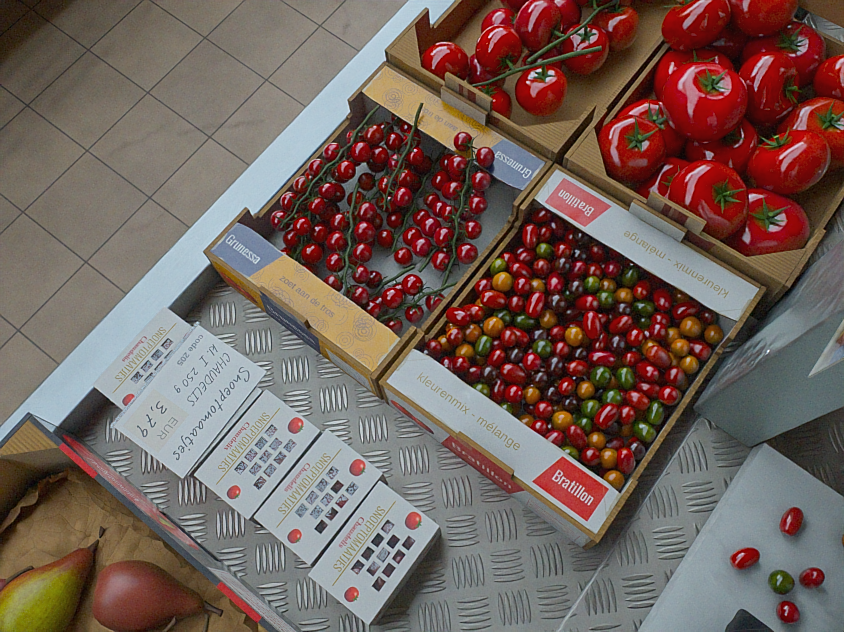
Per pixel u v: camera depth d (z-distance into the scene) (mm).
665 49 1049
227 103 1849
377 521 831
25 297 1686
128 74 1875
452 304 938
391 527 829
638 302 933
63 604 826
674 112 950
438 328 927
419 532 824
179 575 873
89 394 918
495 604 854
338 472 852
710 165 899
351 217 975
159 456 867
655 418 877
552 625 843
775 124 1002
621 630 815
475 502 896
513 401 888
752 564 777
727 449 878
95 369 926
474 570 869
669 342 914
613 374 919
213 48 1900
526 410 914
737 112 935
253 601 793
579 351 910
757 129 1054
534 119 1079
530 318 931
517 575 864
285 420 877
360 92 1015
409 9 1100
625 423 881
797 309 718
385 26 1091
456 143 954
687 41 995
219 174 1787
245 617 801
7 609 801
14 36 1909
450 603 857
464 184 1046
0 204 1759
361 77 1063
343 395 952
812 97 1068
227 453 867
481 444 835
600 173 932
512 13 1087
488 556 873
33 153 1802
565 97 1011
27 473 892
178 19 1928
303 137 1031
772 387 732
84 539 885
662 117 998
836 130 969
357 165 1019
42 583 822
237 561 886
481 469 885
